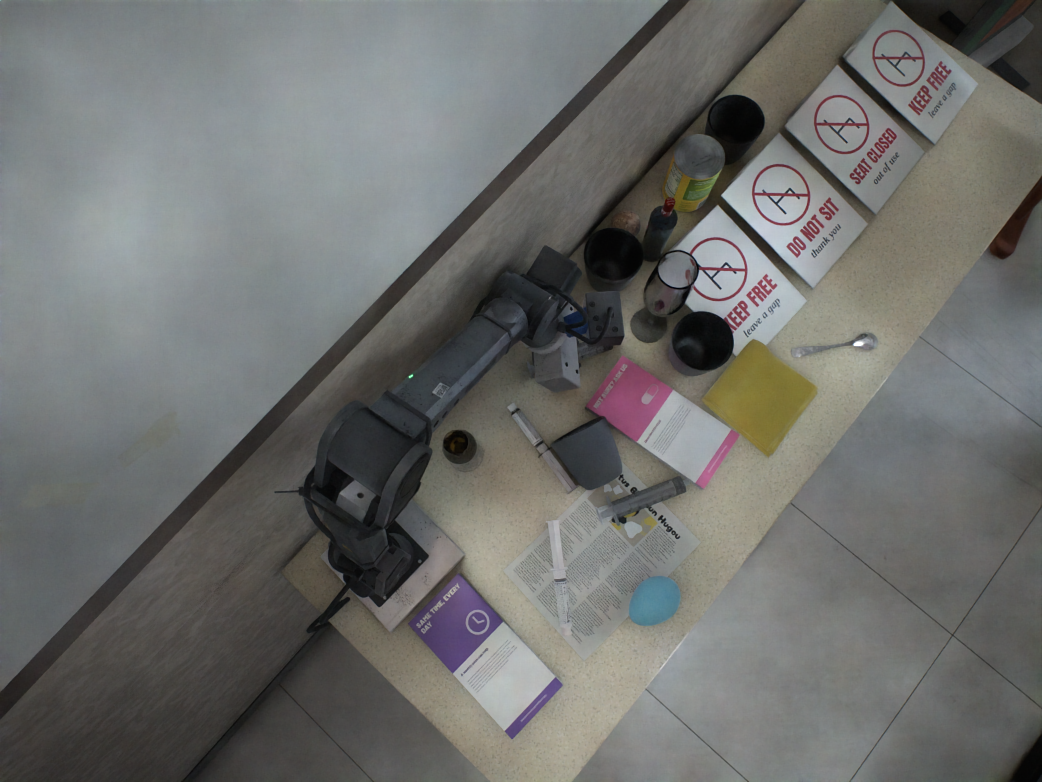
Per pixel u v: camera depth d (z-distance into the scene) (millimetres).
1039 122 1068
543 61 546
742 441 962
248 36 304
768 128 1079
